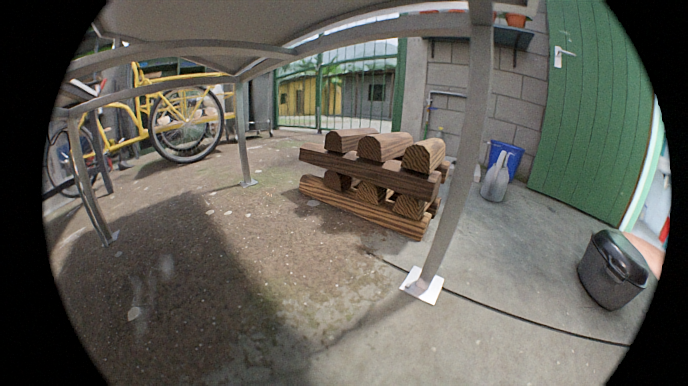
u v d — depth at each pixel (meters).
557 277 0.294
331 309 0.293
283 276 0.349
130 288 0.186
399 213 0.492
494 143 1.019
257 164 1.062
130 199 0.523
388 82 8.453
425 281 0.323
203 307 0.235
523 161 1.071
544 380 0.095
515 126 1.033
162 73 1.595
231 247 0.405
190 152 1.484
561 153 0.703
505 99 1.010
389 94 8.684
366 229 0.527
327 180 0.627
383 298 0.320
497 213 0.637
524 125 0.982
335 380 0.175
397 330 0.256
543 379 0.098
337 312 0.288
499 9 0.118
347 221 0.558
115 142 0.667
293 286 0.330
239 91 0.593
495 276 0.348
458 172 0.229
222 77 0.510
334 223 0.545
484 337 0.217
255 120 1.939
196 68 1.935
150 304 0.186
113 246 0.253
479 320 0.252
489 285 0.326
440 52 1.166
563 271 0.305
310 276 0.359
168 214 0.482
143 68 1.137
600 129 0.434
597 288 0.169
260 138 2.071
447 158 1.294
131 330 0.114
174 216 0.479
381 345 0.231
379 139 0.463
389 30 0.219
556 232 0.487
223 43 0.214
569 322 0.167
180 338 0.162
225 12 0.225
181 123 0.969
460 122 1.308
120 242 0.282
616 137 0.345
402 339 0.240
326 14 0.256
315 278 0.355
